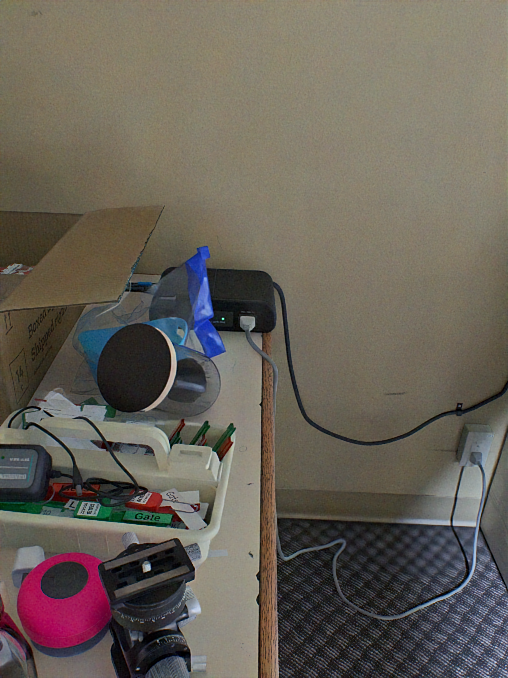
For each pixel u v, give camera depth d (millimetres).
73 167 1245
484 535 1652
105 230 996
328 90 1166
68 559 524
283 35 1121
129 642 454
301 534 1626
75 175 1253
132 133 1211
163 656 442
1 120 1203
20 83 1169
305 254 1327
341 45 1128
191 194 1268
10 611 534
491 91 1160
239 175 1248
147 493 606
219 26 1116
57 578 504
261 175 1247
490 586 1494
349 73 1151
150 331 708
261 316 1062
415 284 1356
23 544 590
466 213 1276
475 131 1197
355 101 1175
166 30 1121
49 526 559
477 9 1094
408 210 1276
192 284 1106
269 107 1183
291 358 1328
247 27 1116
